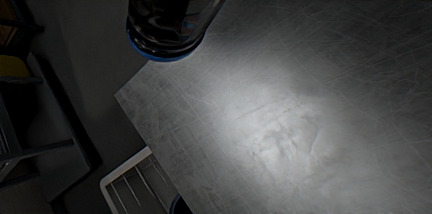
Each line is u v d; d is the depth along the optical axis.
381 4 0.168
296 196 0.191
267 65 0.210
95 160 1.418
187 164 0.251
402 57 0.160
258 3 0.218
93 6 1.544
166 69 0.274
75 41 1.638
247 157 0.215
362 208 0.167
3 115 1.209
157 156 0.274
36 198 1.524
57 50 1.767
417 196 0.152
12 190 1.475
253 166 0.212
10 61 1.617
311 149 0.187
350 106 0.175
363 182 0.168
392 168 0.160
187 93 0.256
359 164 0.170
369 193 0.166
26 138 1.688
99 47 1.482
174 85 0.267
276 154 0.201
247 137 0.216
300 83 0.194
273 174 0.202
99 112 1.444
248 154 0.215
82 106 1.546
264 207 0.204
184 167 0.253
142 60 1.265
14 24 1.716
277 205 0.199
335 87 0.181
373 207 0.164
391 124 0.161
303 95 0.193
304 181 0.188
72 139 1.366
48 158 1.503
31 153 1.147
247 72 0.220
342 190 0.174
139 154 0.894
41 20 1.938
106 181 0.990
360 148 0.170
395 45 0.163
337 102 0.179
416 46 0.157
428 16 0.154
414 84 0.156
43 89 1.592
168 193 1.088
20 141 1.757
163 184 1.107
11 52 1.921
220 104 0.233
